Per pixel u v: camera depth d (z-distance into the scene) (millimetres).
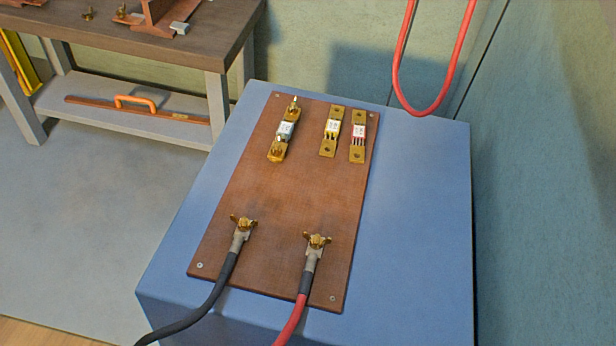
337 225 686
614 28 308
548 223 548
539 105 662
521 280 589
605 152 458
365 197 742
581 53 564
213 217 680
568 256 484
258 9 1239
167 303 606
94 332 1156
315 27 1323
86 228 1358
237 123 839
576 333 438
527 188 637
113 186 1470
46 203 1409
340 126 836
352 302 617
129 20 1106
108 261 1290
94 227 1362
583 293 441
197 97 1582
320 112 858
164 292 608
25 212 1382
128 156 1561
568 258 483
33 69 1725
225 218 681
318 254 644
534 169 627
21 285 1226
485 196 824
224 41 1104
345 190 734
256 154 774
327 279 624
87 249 1312
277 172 749
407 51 1310
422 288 639
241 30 1142
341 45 1346
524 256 596
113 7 1171
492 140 860
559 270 497
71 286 1233
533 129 665
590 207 463
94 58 1621
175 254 648
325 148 791
